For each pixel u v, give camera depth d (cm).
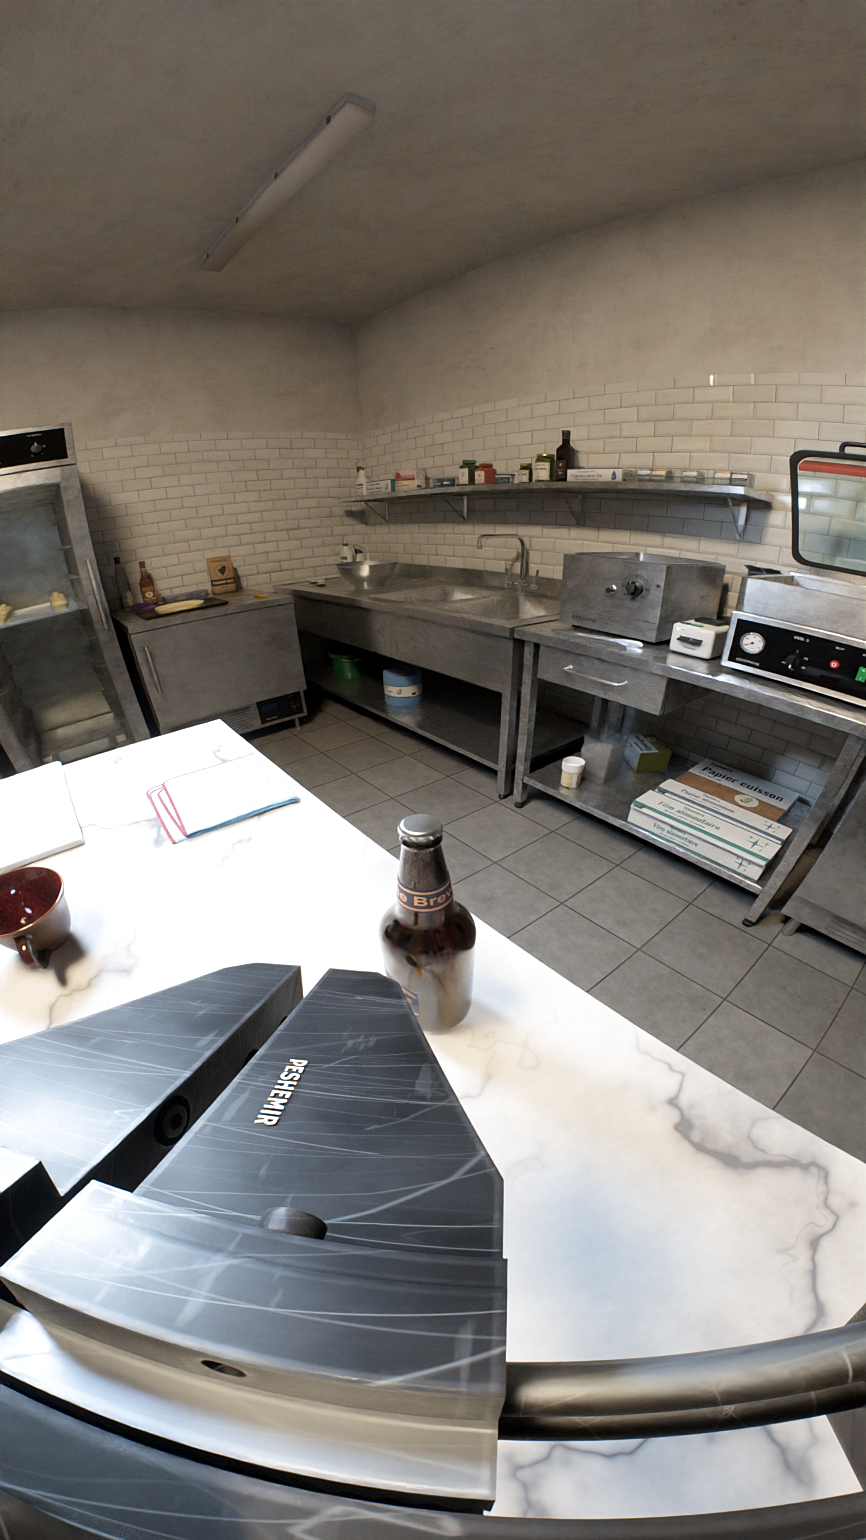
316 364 222.6
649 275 107.5
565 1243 19.4
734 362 112.5
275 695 253.5
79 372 157.7
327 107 43.4
